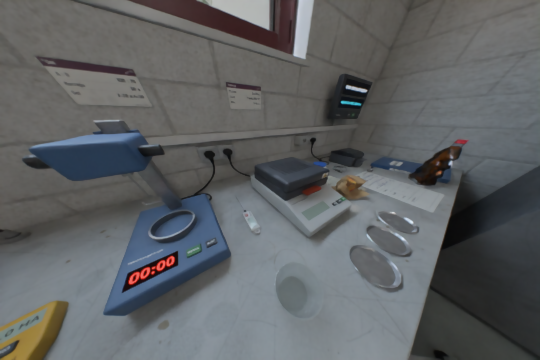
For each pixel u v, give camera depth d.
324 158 0.949
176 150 0.476
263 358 0.162
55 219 0.401
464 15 0.598
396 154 0.982
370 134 1.072
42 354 0.163
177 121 0.430
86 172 0.147
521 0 0.503
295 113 0.684
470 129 0.693
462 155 0.745
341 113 0.760
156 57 0.333
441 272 0.681
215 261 0.248
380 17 0.638
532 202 0.450
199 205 0.372
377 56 0.783
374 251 0.288
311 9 0.464
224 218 0.388
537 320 0.494
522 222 0.445
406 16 0.724
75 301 0.214
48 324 0.178
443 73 0.697
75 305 0.209
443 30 0.652
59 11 0.242
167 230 0.290
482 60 0.604
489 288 0.563
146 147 0.187
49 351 0.168
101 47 0.284
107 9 0.265
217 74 0.421
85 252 0.292
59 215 0.401
